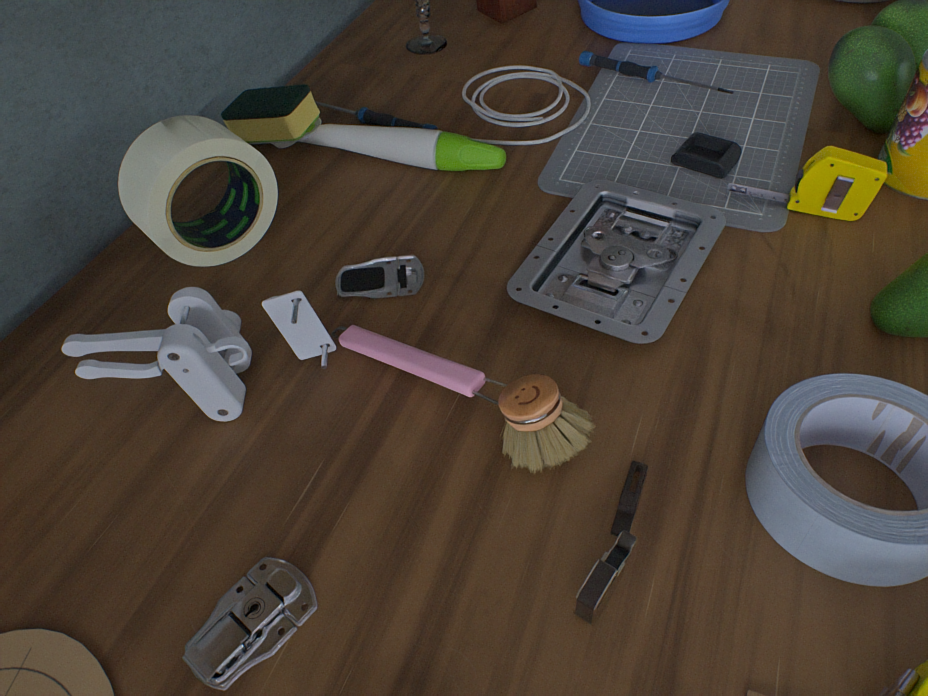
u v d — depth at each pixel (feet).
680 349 1.748
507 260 2.010
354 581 1.406
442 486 1.533
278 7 2.722
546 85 2.634
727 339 1.760
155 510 1.544
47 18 1.898
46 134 1.969
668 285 1.818
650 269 1.934
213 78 2.493
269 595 1.370
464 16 3.055
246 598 1.370
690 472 1.520
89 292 2.028
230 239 2.054
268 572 1.423
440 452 1.591
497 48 2.848
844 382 1.450
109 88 2.117
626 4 2.976
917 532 1.234
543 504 1.490
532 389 1.504
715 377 1.684
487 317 1.864
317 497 1.537
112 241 2.258
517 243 2.056
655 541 1.422
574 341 1.788
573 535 1.440
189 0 2.316
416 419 1.657
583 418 1.550
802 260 1.929
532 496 1.504
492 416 1.648
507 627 1.329
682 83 2.552
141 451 1.650
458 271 1.992
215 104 2.531
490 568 1.405
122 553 1.483
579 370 1.724
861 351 1.710
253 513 1.522
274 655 1.325
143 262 2.102
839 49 2.197
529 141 2.378
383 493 1.532
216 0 2.423
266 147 2.476
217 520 1.517
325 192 2.282
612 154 2.298
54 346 1.894
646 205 2.055
